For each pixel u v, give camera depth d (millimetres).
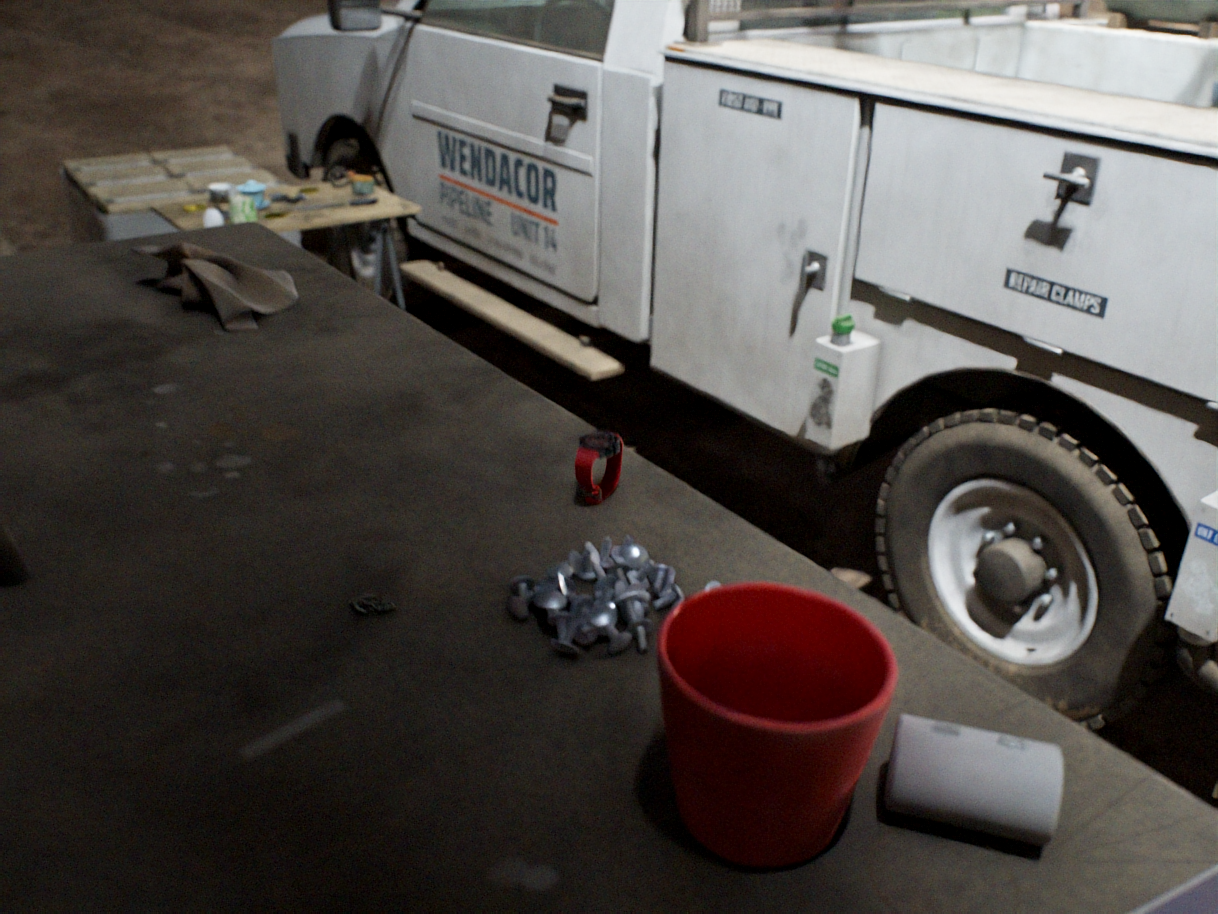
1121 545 2364
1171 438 2204
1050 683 2614
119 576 712
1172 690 2912
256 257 1332
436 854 513
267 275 1188
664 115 3168
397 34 4411
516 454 881
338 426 919
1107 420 2304
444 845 518
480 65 3959
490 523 783
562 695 617
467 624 674
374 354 1063
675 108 3123
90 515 780
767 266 2981
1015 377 2885
